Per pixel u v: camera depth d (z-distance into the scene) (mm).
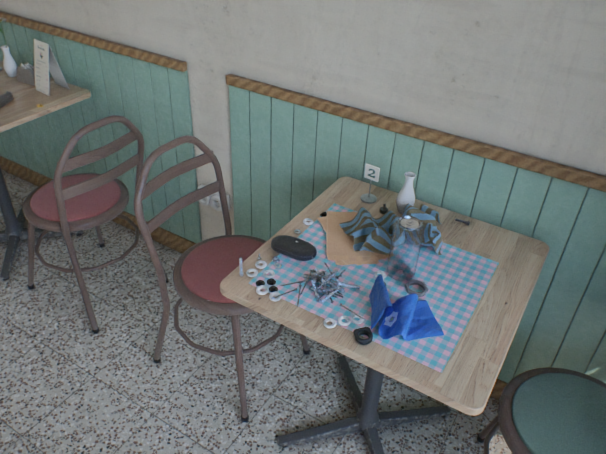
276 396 2002
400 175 1783
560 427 1391
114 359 2112
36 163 2990
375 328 1279
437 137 1633
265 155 2058
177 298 2400
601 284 1595
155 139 2356
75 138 1799
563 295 1677
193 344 1852
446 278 1435
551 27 1358
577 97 1403
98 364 2090
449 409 1982
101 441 1829
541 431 1381
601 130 1410
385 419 1873
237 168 2172
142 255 2632
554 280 1669
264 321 2306
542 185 1548
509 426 1401
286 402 1982
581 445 1351
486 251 1537
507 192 1614
